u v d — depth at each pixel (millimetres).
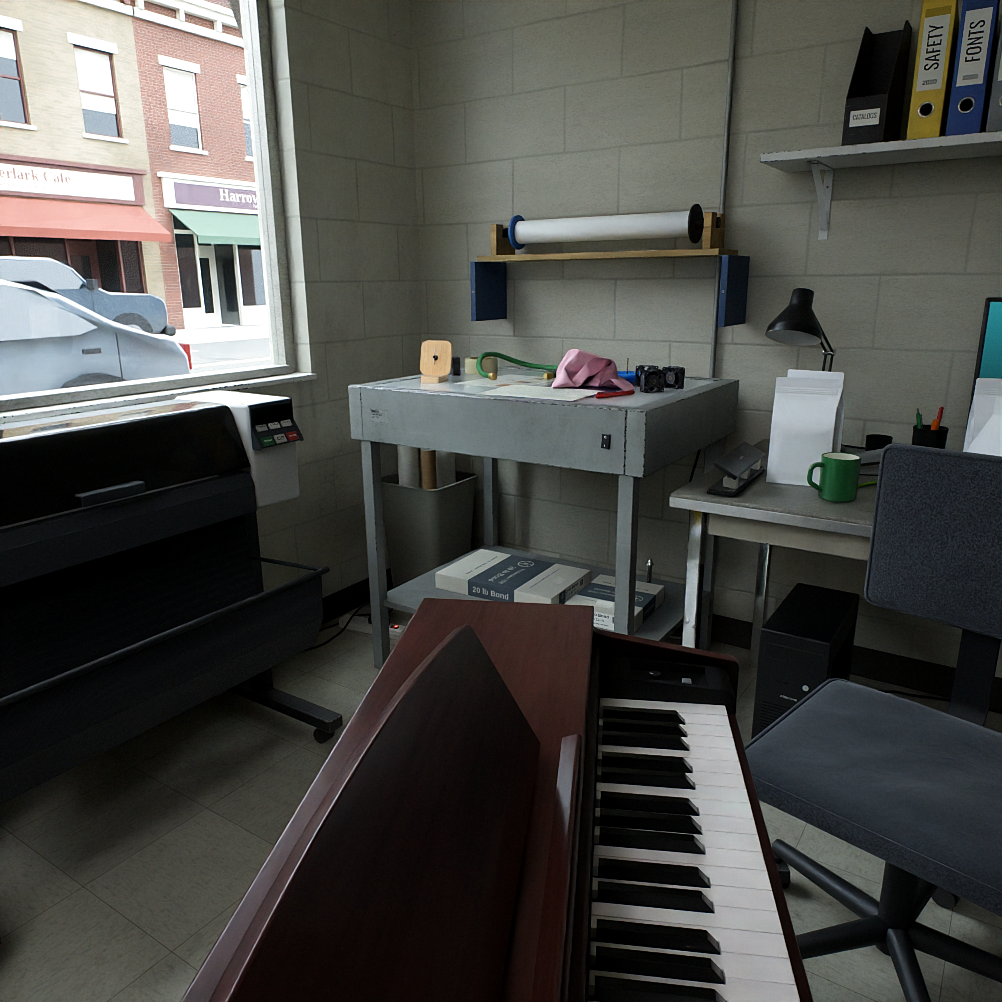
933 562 1420
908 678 2408
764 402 2462
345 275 2764
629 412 1853
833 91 2166
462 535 3012
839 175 2204
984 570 1364
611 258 2491
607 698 979
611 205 2591
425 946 416
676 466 2674
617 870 683
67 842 1786
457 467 3204
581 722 764
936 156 1998
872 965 1445
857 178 2181
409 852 442
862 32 2097
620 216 2451
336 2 2561
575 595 2395
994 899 1027
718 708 954
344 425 2864
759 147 2302
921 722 1390
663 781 807
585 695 814
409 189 2974
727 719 930
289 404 2041
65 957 1481
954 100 1814
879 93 2094
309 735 2198
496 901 505
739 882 679
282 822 1845
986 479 1338
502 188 2799
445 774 521
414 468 2933
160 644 1617
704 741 886
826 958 1461
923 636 2360
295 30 2444
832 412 1825
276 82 2484
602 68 2504
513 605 1041
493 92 2733
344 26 2603
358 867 396
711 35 2304
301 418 2688
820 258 2280
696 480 1930
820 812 1188
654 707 958
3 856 1745
